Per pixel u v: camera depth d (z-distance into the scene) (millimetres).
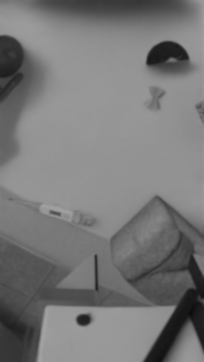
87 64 400
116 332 105
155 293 388
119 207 488
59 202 481
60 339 100
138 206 488
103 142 445
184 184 476
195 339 101
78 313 114
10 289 1433
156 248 375
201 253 429
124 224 501
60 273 1396
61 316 112
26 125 430
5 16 366
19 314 1510
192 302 114
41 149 446
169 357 93
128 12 372
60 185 469
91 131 438
